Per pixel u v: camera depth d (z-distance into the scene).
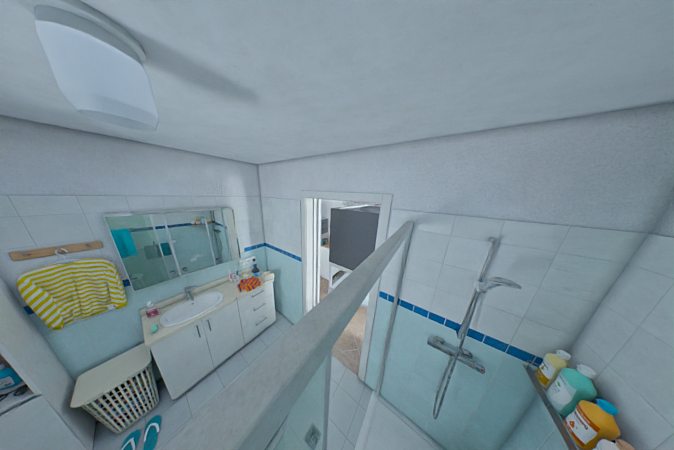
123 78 0.329
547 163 0.633
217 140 1.048
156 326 1.216
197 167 1.474
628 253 0.563
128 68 0.335
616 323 0.562
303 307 1.984
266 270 2.379
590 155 0.572
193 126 0.825
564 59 0.346
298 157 1.457
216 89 0.507
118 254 1.180
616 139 0.536
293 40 0.331
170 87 0.507
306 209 1.578
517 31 0.294
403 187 0.982
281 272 2.149
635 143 0.518
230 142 1.080
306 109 0.604
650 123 0.498
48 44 0.277
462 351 0.955
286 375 0.130
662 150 0.495
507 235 0.740
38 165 0.888
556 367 0.651
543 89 0.441
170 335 1.228
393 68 0.392
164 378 1.249
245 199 1.904
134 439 1.161
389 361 1.329
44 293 0.940
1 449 0.789
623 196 0.550
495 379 0.891
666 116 0.481
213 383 1.524
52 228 0.952
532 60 0.352
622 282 0.571
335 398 1.453
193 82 0.478
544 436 0.718
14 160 0.836
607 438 0.479
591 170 0.577
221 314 1.537
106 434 1.185
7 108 0.711
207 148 1.274
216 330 1.525
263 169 1.901
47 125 0.888
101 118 0.375
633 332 0.516
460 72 0.395
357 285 0.262
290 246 1.880
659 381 0.444
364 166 1.109
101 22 0.296
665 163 0.497
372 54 0.355
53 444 0.914
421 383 1.186
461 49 0.334
